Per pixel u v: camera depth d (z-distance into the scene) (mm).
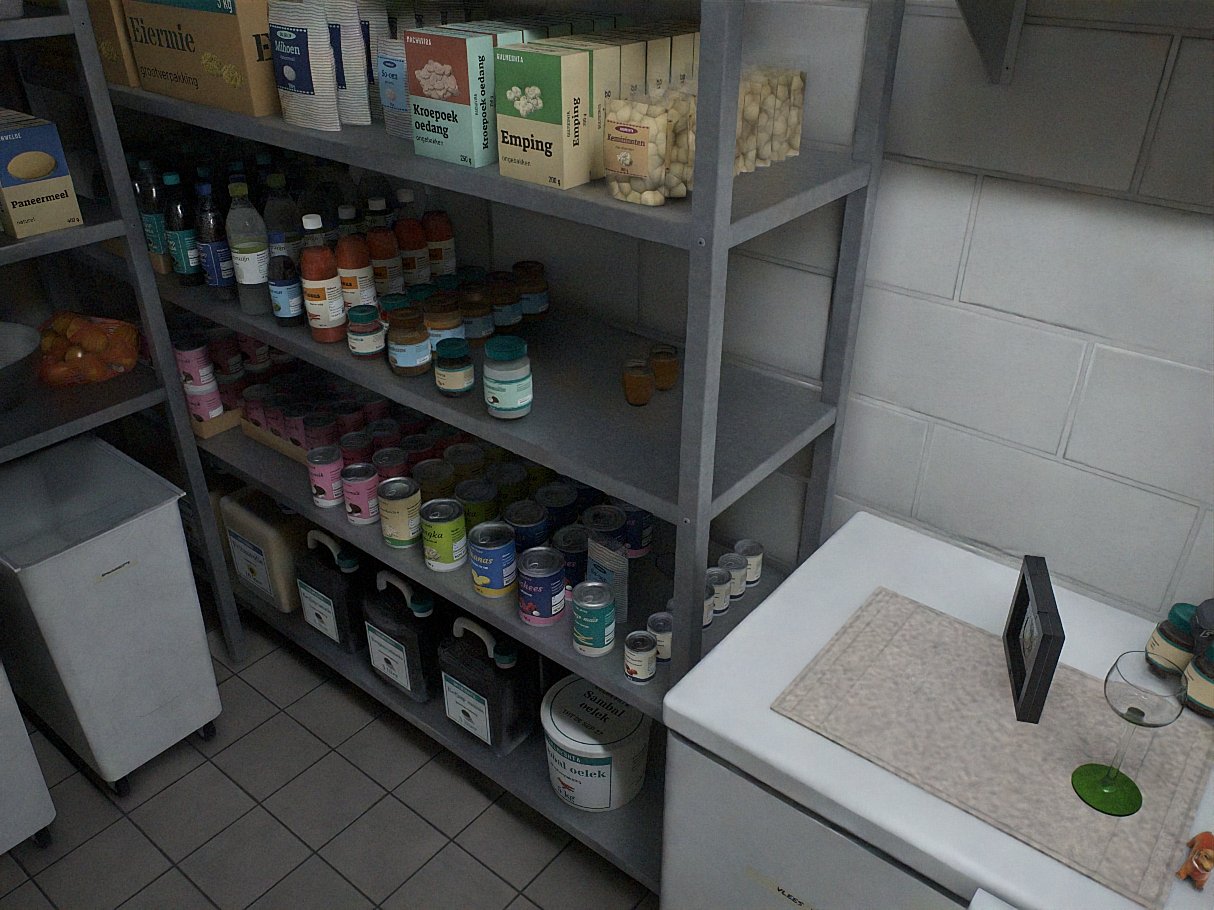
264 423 2297
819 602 1401
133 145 2159
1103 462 1434
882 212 1494
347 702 2407
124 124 2366
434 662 2147
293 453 2228
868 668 1278
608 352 1802
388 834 2075
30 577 1759
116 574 1892
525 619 1752
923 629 1346
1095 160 1280
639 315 1892
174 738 2152
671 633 1632
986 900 1013
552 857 2029
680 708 1228
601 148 1315
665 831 1372
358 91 1583
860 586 1433
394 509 1900
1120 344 1356
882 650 1308
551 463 1498
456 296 1746
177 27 1695
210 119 1708
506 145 1316
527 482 1984
